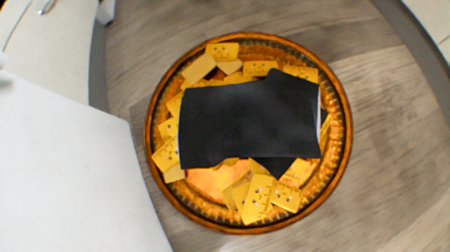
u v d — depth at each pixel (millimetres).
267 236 422
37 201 114
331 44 470
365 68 461
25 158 107
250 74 435
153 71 472
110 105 466
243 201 391
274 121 419
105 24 513
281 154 379
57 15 170
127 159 361
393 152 435
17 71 94
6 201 61
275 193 408
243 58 467
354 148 439
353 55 466
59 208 149
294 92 431
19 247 60
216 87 423
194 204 424
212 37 441
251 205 386
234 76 451
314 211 425
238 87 412
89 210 205
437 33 285
